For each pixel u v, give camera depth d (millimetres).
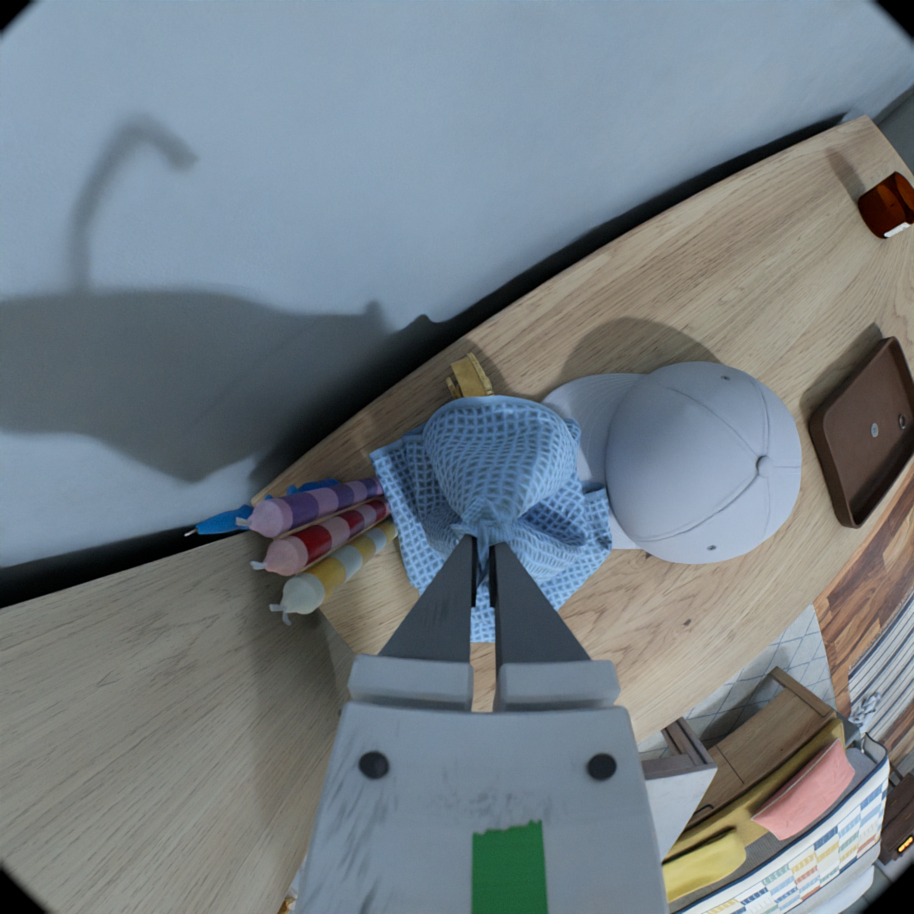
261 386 253
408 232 202
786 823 522
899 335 287
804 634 1065
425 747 62
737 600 319
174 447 232
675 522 247
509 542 176
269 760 259
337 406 398
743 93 186
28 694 110
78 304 91
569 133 180
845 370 303
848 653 1028
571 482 305
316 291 200
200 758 202
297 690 363
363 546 243
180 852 121
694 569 325
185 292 132
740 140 292
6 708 88
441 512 263
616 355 334
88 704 150
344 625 357
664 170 295
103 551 265
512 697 78
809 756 633
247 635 357
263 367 234
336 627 358
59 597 178
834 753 549
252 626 373
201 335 163
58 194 54
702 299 324
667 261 328
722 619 320
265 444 353
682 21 97
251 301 170
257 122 85
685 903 595
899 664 960
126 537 284
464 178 180
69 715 130
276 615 423
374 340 312
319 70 79
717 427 226
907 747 875
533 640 97
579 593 336
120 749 148
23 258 58
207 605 332
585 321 336
